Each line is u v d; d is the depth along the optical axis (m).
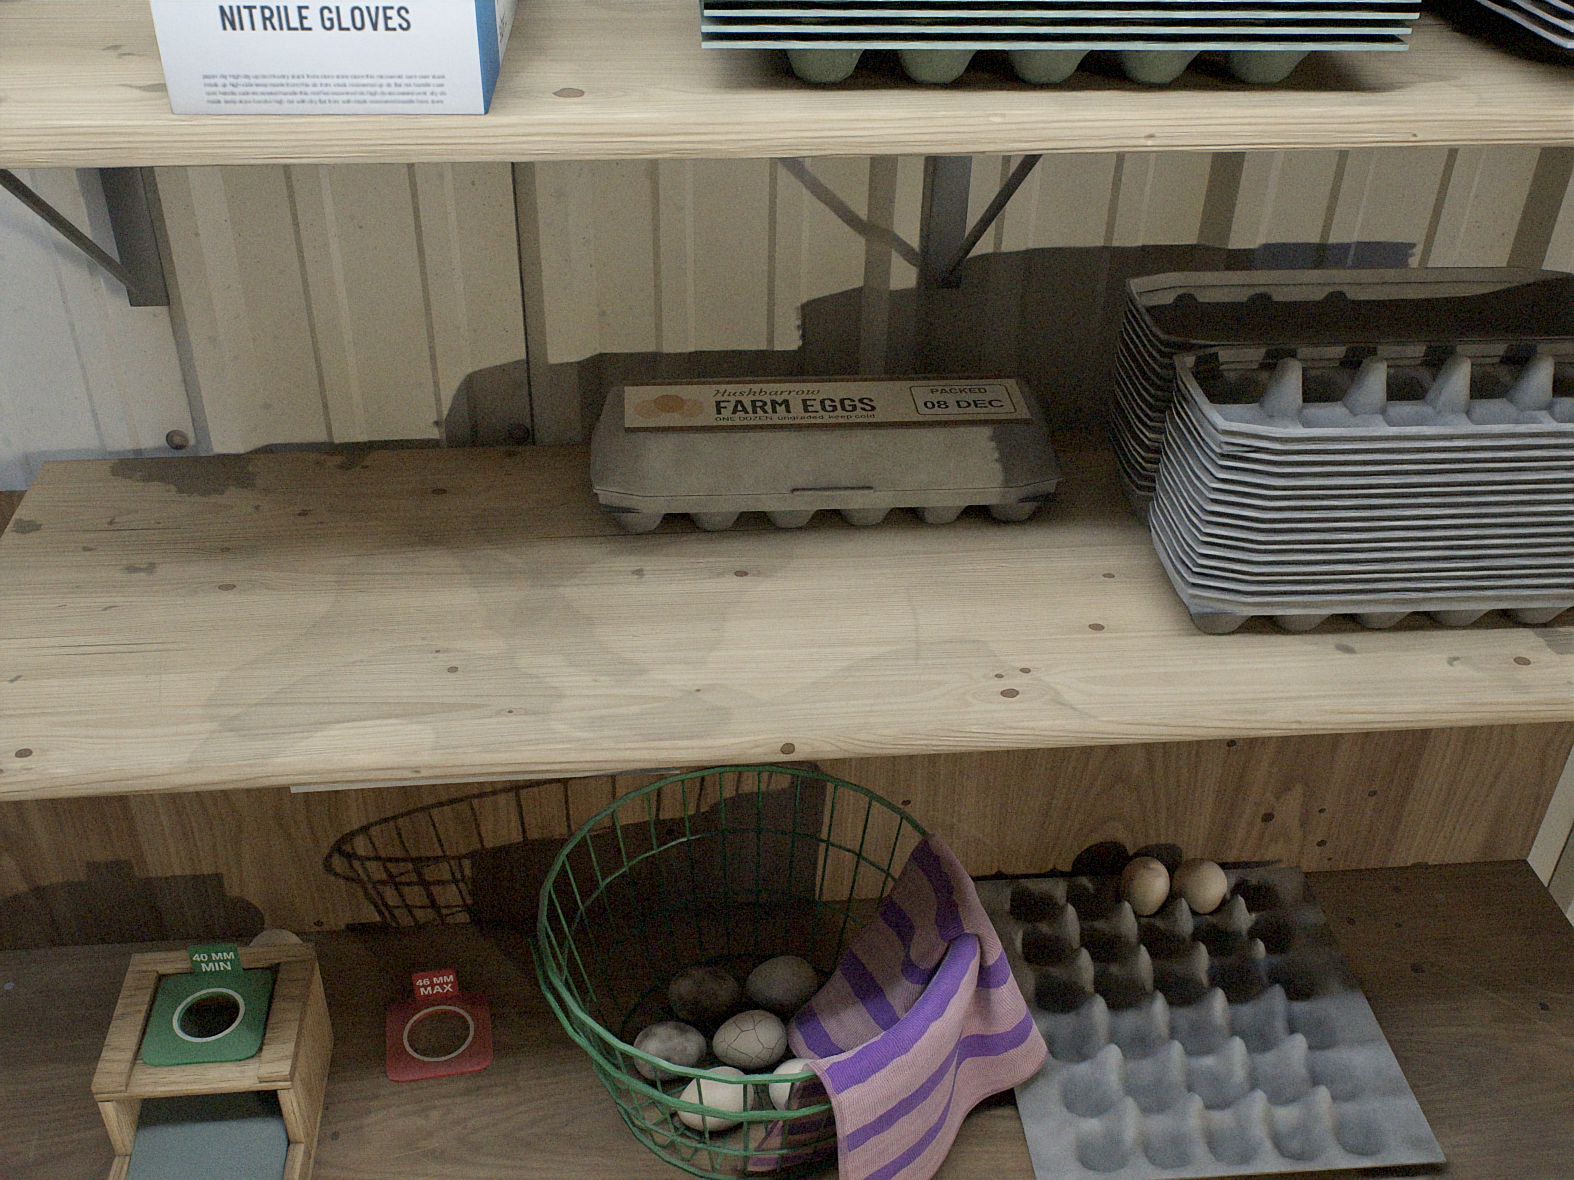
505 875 1.295
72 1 0.762
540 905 1.108
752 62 0.702
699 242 1.036
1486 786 1.353
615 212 1.019
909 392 1.006
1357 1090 1.180
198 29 0.608
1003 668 0.884
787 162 1.008
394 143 0.634
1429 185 1.066
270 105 0.626
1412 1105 1.161
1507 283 1.015
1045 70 0.671
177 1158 1.089
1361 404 0.869
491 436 1.102
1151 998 1.219
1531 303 1.015
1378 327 1.011
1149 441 0.958
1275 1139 1.154
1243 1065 1.185
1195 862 1.319
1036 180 1.033
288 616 0.911
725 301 1.062
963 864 1.342
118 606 0.916
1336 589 0.888
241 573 0.946
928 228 1.033
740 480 0.963
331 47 0.615
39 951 1.287
